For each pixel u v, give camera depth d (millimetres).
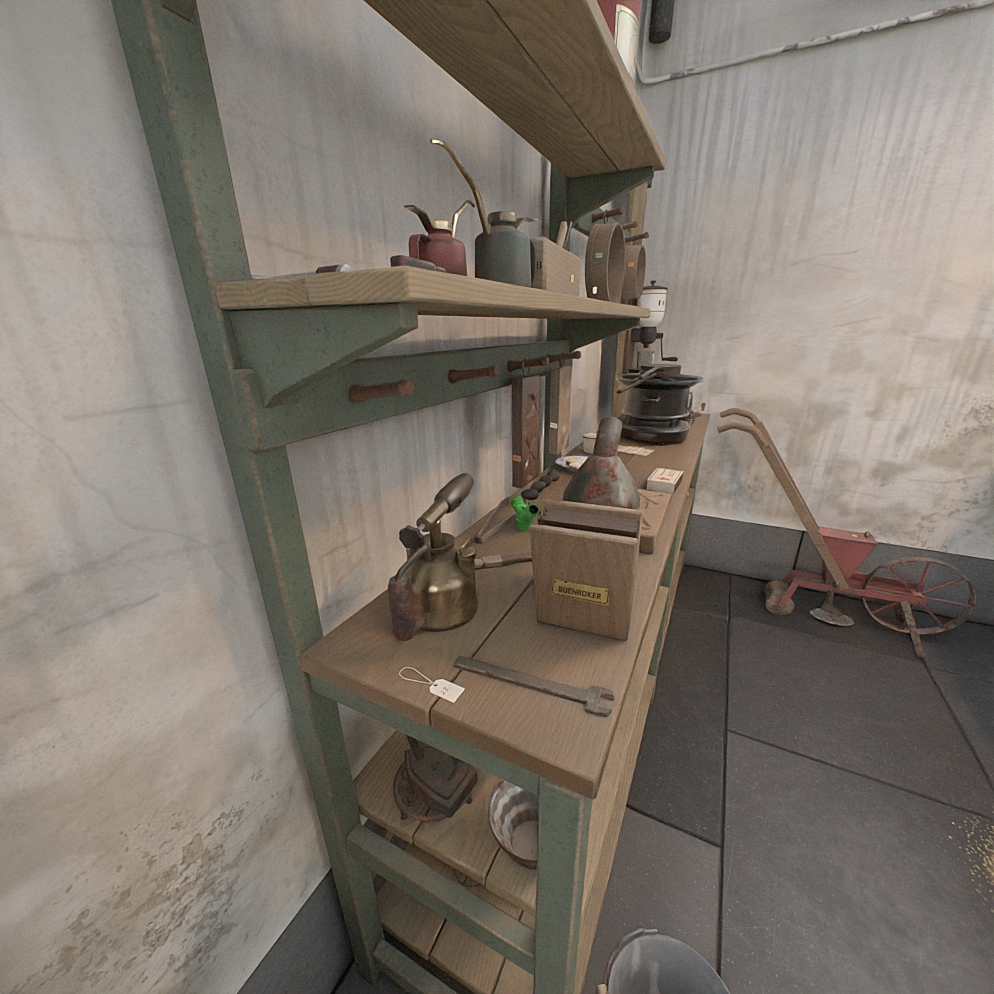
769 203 1707
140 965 505
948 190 1492
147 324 415
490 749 444
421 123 696
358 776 767
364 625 602
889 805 1168
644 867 1041
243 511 496
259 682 589
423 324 779
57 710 400
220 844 575
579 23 525
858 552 1729
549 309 539
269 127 487
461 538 847
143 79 350
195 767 527
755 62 1593
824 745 1336
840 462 1888
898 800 1180
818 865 1040
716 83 1658
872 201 1581
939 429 1709
